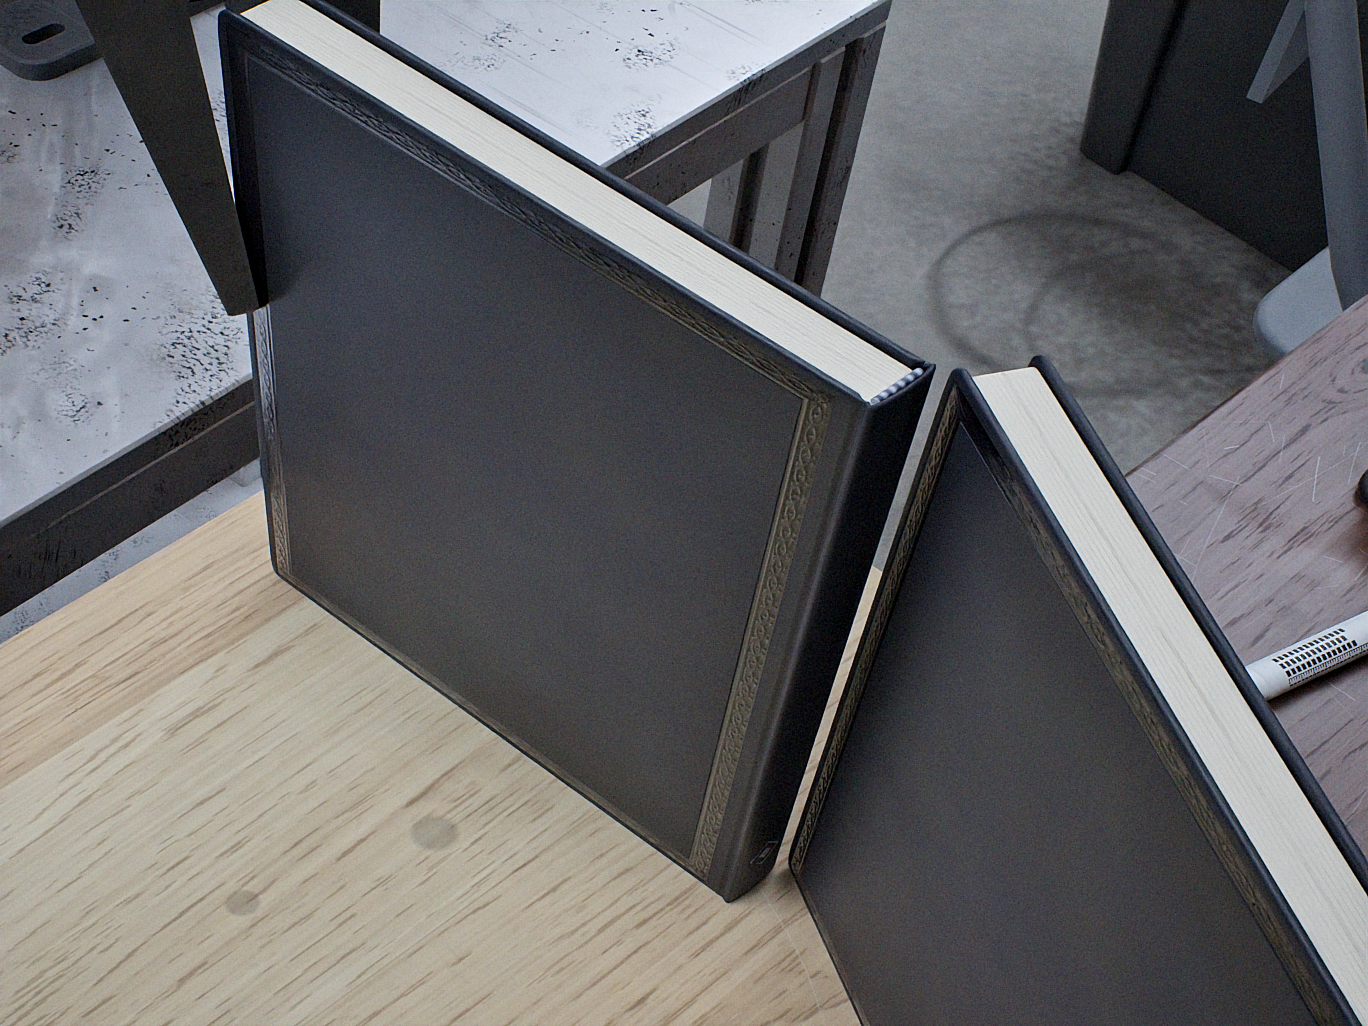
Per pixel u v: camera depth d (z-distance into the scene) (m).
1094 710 0.358
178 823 0.541
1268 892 0.319
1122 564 0.355
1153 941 0.358
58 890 0.527
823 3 0.888
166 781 0.548
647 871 0.543
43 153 0.800
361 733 0.561
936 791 0.434
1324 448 0.843
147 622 0.576
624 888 0.539
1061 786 0.377
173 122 0.442
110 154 0.803
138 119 0.438
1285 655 0.764
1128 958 0.369
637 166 0.838
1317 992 0.312
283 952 0.522
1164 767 0.340
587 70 0.852
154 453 0.733
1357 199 1.141
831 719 0.575
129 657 0.569
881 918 0.486
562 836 0.547
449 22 0.863
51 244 0.773
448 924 0.530
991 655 0.392
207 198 0.458
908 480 1.767
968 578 0.393
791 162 0.942
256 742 0.557
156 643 0.573
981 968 0.435
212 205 0.460
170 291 0.764
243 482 1.522
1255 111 1.856
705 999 0.523
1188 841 0.338
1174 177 1.977
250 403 0.760
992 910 0.422
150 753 0.552
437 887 0.536
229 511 0.602
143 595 0.582
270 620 0.580
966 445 0.380
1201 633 0.348
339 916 0.529
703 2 0.882
